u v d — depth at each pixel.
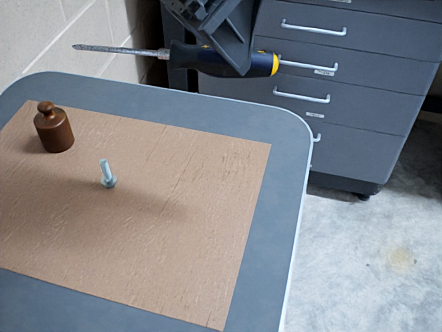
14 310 0.482
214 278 0.510
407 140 1.894
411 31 1.084
